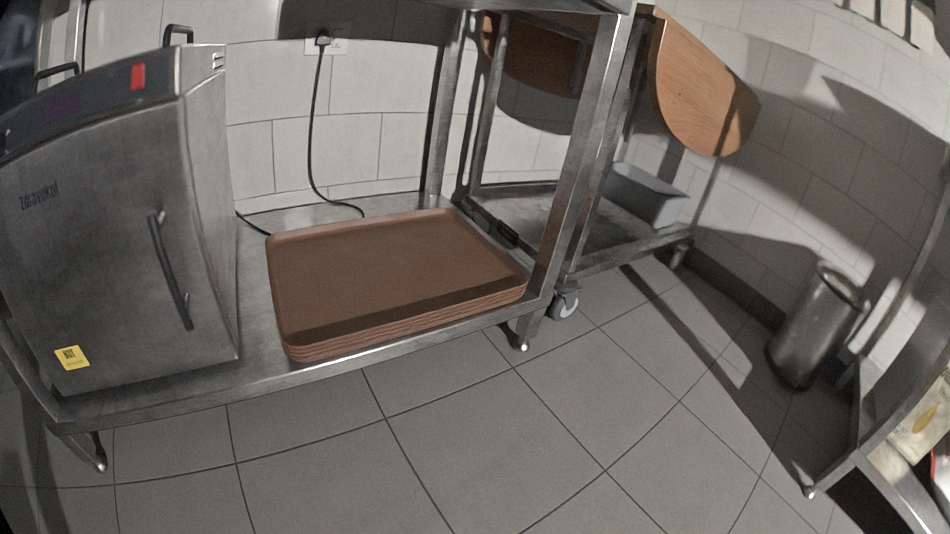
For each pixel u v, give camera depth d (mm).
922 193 467
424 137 980
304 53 643
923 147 425
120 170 197
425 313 532
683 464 585
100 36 264
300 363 450
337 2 617
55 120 108
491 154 1157
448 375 704
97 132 158
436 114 897
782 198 956
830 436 633
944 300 411
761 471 559
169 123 217
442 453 553
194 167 287
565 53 1014
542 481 536
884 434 326
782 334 864
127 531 200
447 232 792
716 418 697
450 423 609
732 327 1039
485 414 641
